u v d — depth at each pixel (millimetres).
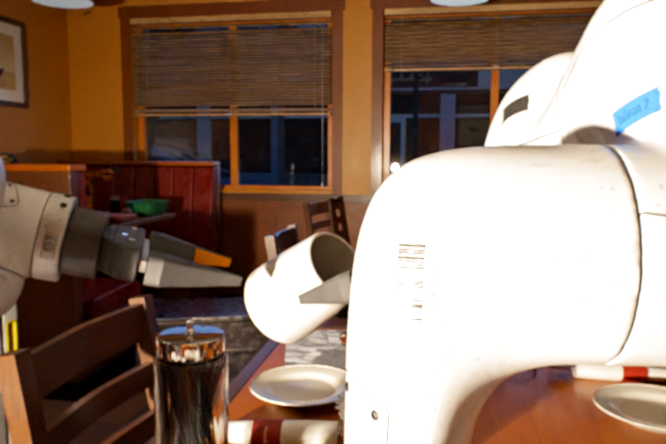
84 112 4611
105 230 558
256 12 4291
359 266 219
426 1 4078
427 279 193
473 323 193
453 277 192
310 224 3555
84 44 4554
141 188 4367
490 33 4048
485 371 202
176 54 4452
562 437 801
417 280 194
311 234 3559
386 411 202
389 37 4154
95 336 1046
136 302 1178
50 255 518
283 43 4290
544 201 193
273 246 2099
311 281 558
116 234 546
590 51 255
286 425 773
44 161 4340
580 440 793
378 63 4177
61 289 2714
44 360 902
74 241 527
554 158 205
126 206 3621
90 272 542
